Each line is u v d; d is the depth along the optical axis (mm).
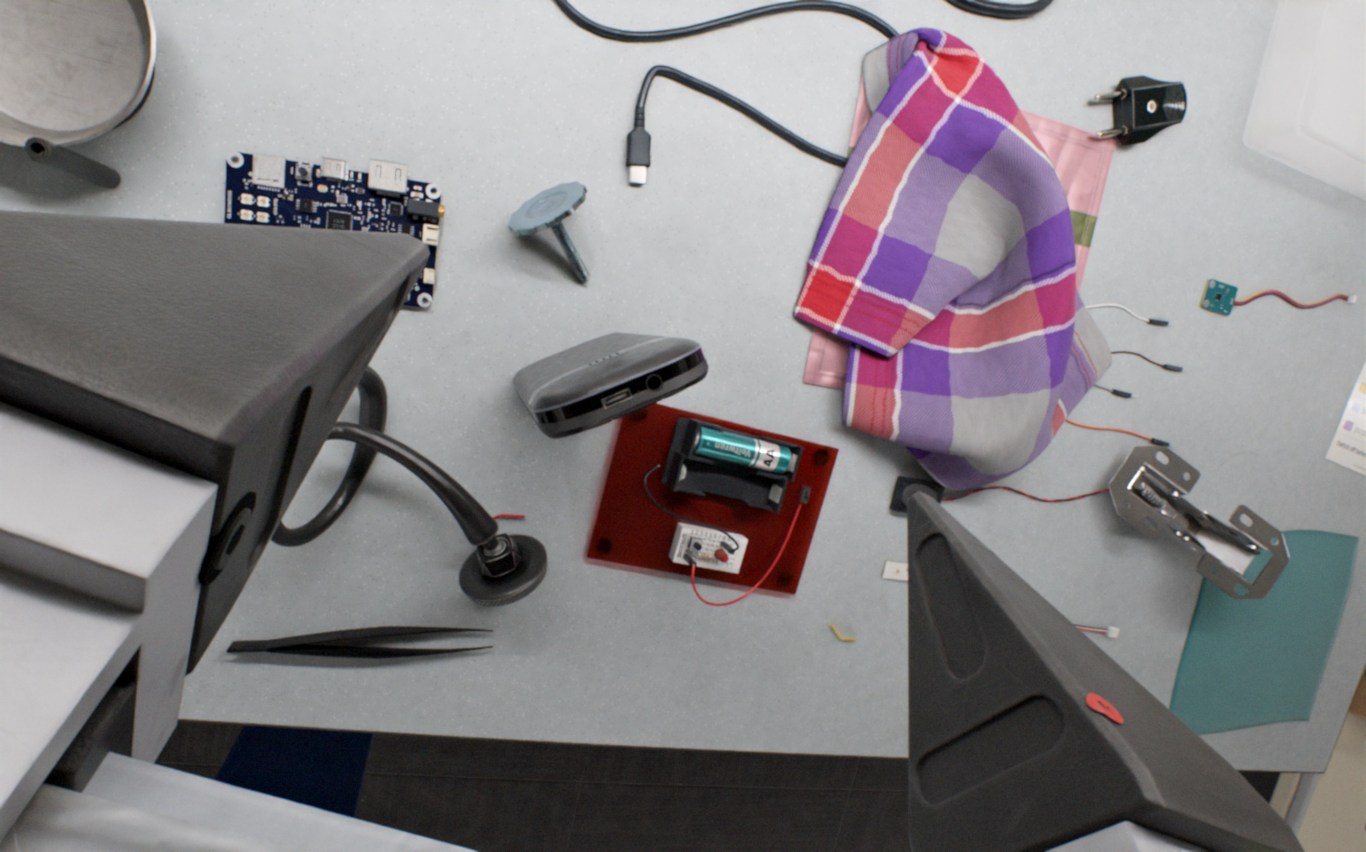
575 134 316
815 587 390
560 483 344
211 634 64
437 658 345
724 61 326
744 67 329
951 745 93
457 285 316
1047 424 362
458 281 315
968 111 336
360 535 325
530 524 344
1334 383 461
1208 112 397
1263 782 1854
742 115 333
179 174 282
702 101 327
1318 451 469
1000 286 365
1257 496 462
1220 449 446
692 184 333
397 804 1263
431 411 323
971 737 91
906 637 412
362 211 297
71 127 259
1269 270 429
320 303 65
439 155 304
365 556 328
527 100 308
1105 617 448
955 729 93
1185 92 375
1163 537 448
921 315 351
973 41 354
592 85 314
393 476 324
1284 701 507
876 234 348
